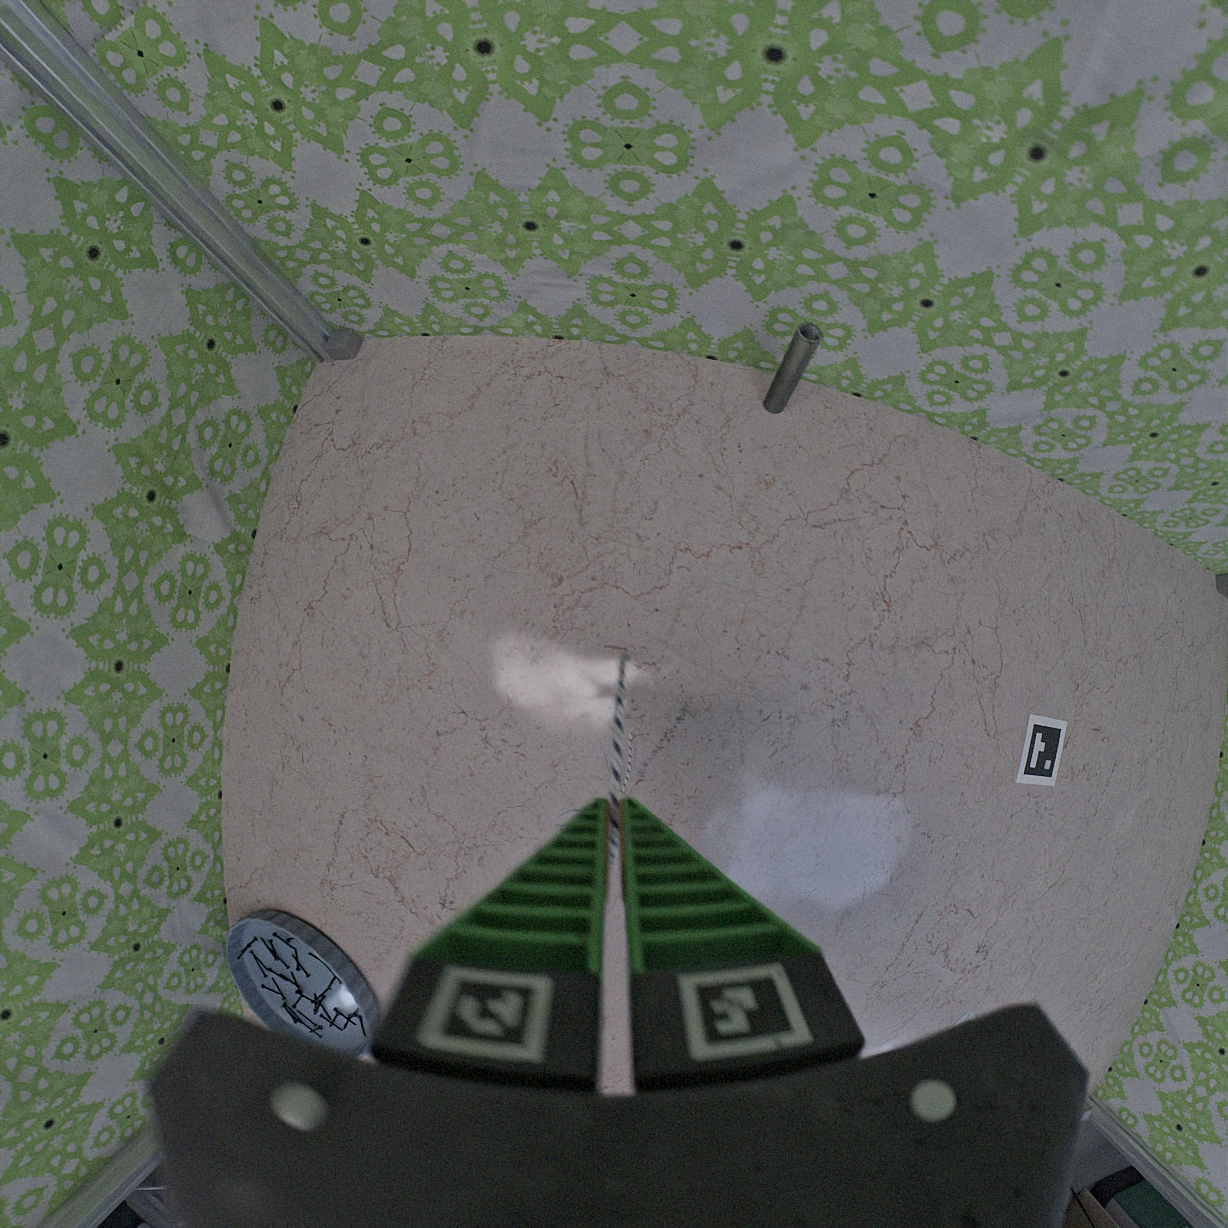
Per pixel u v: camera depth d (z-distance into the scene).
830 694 0.490
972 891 0.448
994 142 0.137
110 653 0.328
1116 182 0.106
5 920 0.151
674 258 0.373
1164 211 0.098
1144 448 0.321
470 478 0.537
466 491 0.536
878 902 0.460
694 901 0.094
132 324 0.255
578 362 0.544
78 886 0.249
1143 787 0.428
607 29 0.142
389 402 0.556
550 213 0.333
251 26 0.097
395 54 0.151
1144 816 0.422
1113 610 0.465
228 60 0.116
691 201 0.295
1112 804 0.434
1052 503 0.488
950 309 0.314
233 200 0.263
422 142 0.242
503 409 0.543
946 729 0.475
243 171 0.230
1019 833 0.450
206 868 0.474
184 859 0.432
